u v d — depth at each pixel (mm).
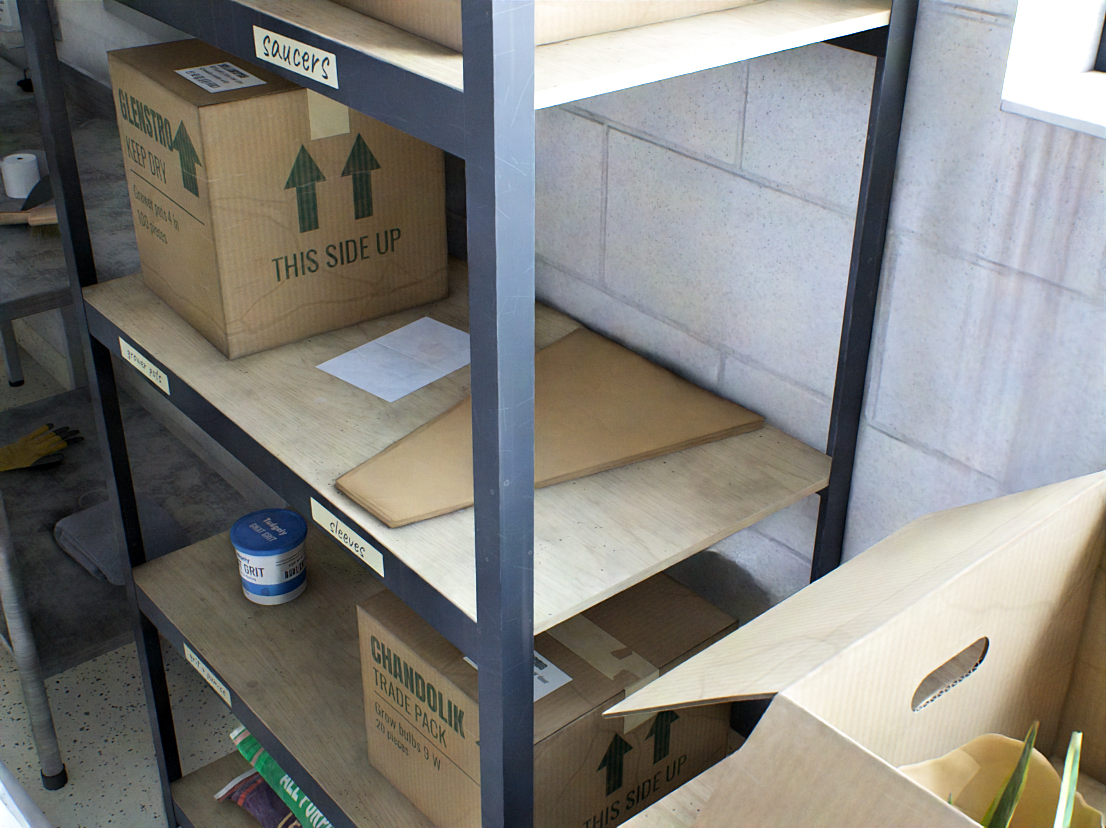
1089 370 1147
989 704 954
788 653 822
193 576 1946
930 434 1303
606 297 1628
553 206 1654
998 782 858
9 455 2716
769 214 1377
